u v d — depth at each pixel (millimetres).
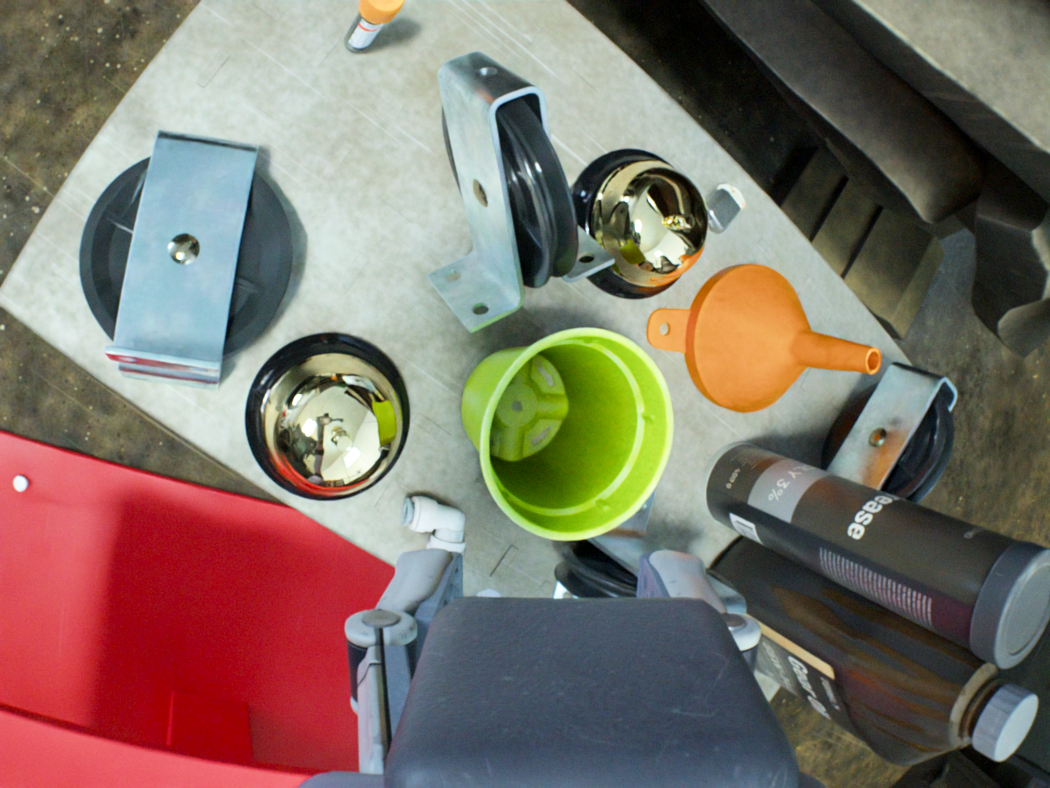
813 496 380
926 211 496
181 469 827
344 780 63
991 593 259
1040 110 287
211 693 856
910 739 317
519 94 290
